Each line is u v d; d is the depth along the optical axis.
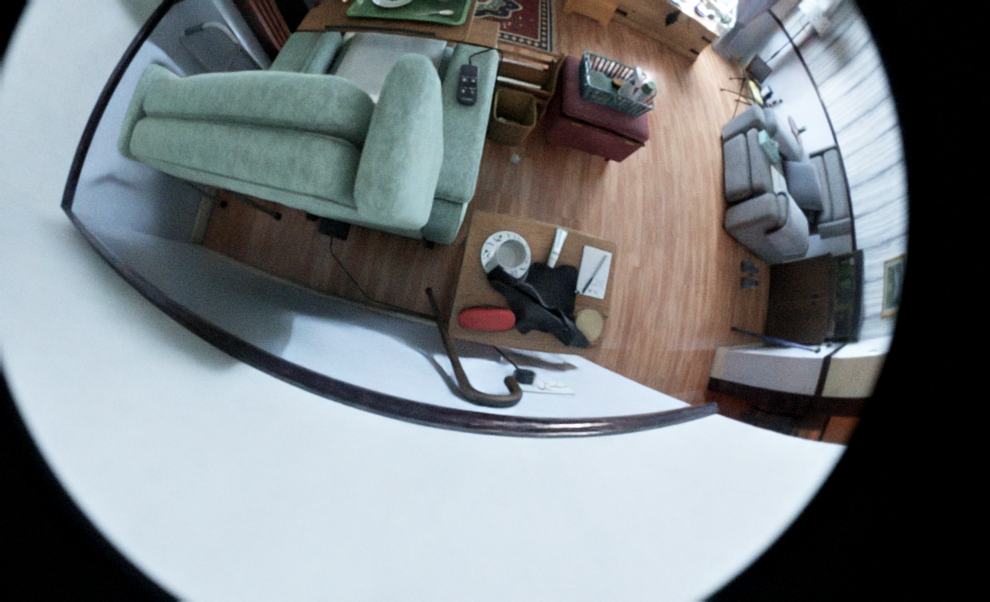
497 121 1.248
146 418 0.106
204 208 1.298
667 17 1.502
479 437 0.298
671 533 0.068
